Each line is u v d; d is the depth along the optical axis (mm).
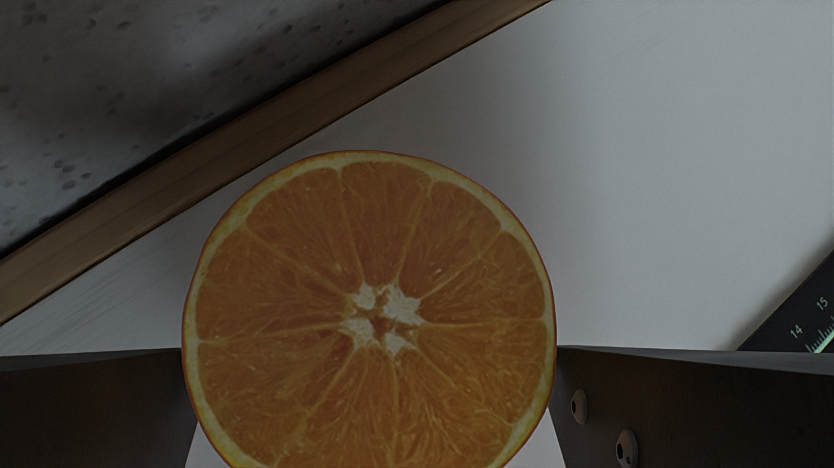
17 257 149
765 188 178
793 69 193
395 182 132
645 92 183
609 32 189
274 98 170
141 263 152
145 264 152
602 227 168
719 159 179
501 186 168
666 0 196
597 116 179
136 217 155
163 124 155
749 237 172
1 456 56
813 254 173
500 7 187
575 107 179
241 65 156
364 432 115
